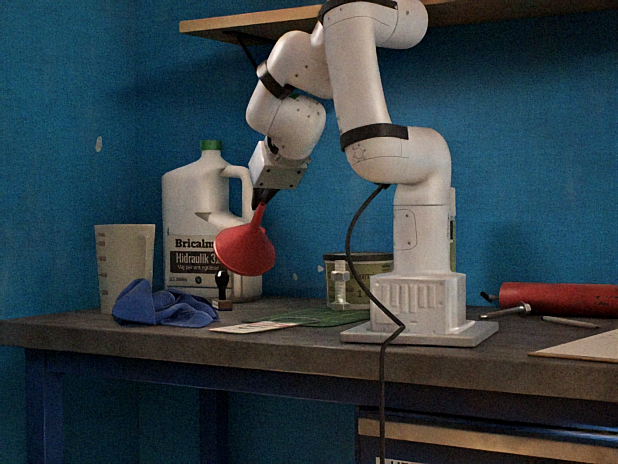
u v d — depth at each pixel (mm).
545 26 1875
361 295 1899
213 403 2187
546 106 1878
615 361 1259
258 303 2030
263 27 1970
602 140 1828
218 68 2250
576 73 1848
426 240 1468
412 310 1435
